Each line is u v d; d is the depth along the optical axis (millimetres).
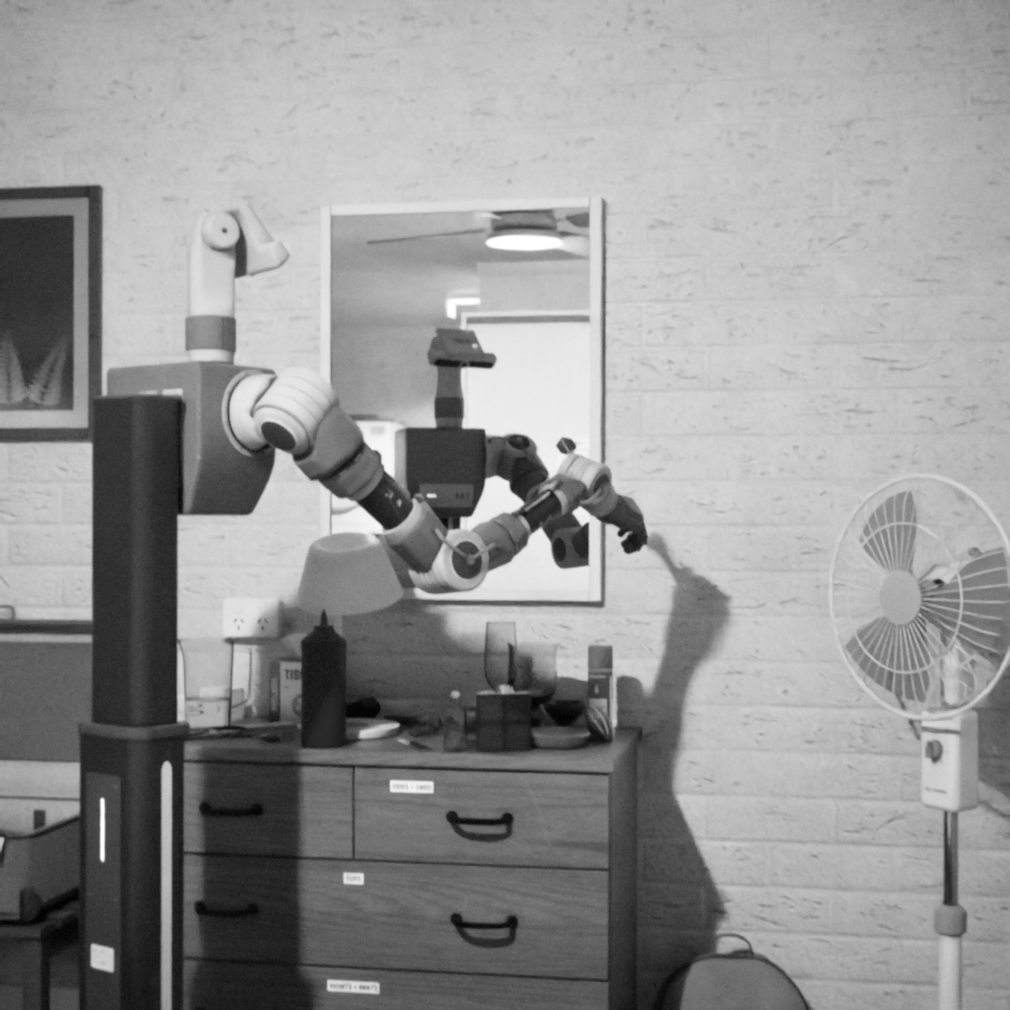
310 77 3254
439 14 3207
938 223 3036
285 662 3103
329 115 3247
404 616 3221
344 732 2837
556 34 3164
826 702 3074
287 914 2805
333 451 2312
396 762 2761
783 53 3086
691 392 3121
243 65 3280
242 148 3280
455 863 2766
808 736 3080
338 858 2805
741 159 3101
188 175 3301
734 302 3106
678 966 3125
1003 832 3017
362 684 3237
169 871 2263
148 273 3319
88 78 3340
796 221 3083
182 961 2288
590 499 2635
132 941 2231
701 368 3114
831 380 3072
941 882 3036
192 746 2833
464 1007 2749
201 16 3298
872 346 3059
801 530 3081
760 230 3095
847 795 3067
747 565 3100
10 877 2851
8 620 3303
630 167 3139
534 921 2727
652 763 3133
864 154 3060
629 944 3002
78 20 3343
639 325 3136
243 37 3280
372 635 3233
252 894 2816
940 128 3035
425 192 3213
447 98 3204
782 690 3089
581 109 3157
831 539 3072
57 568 3356
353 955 2784
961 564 2729
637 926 3141
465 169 3198
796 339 3083
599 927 2708
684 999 2968
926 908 3042
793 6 3083
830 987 3074
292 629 3263
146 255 3318
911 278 3045
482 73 3192
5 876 2852
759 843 3099
